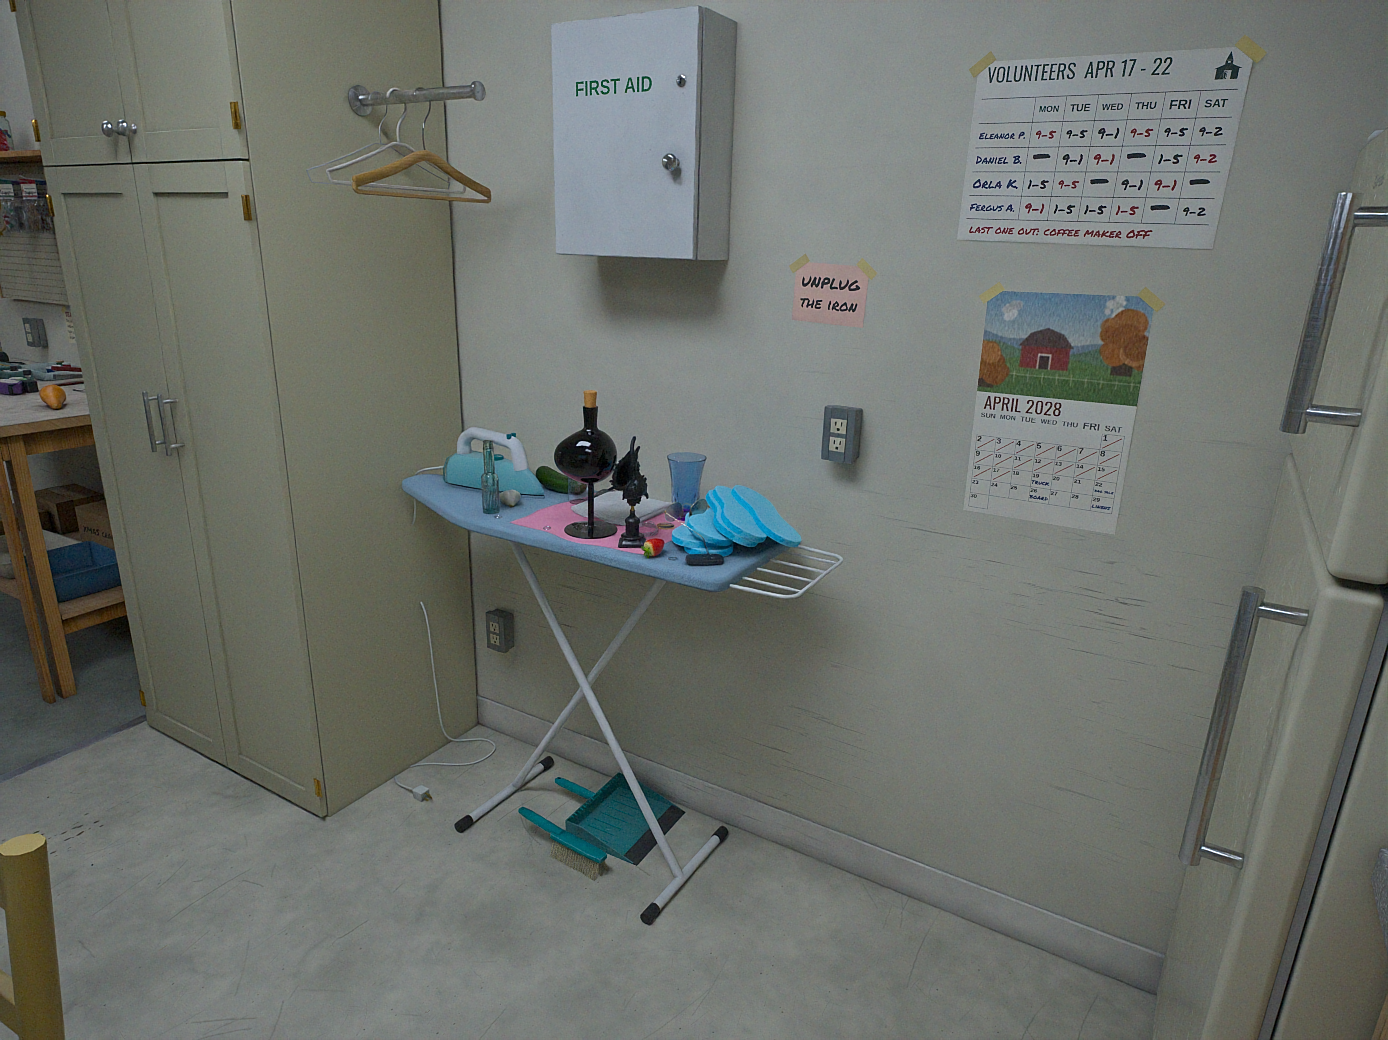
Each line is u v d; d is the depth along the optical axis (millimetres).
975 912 1946
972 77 1543
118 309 2144
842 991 1767
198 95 1782
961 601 1795
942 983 1793
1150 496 1562
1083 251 1521
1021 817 1845
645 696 2318
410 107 2073
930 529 1791
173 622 2396
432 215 2187
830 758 2060
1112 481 1587
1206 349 1462
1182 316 1468
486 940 1870
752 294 1868
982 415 1678
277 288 1865
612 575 2272
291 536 2005
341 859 2099
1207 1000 1022
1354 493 801
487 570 2516
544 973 1790
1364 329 895
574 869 2087
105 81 1923
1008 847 1878
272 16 1752
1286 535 1181
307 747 2179
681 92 1675
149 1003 1696
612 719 2403
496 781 2415
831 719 2032
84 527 3259
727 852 2160
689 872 2060
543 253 2129
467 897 1990
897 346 1733
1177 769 1655
